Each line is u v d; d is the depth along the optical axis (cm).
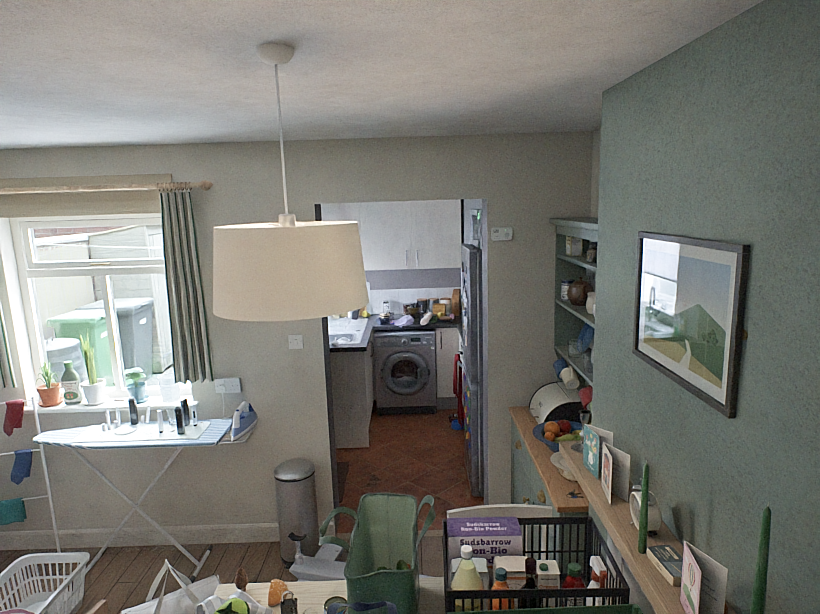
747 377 111.6
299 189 307.2
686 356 135.1
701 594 116.4
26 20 102.0
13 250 322.2
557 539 227.9
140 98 176.4
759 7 104.2
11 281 319.8
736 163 113.1
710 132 122.4
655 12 108.4
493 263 315.8
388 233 543.5
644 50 136.8
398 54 133.4
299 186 306.9
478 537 177.7
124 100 178.8
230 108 199.2
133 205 303.7
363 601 151.0
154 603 260.4
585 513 223.2
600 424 201.6
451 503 383.7
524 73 157.9
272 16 103.9
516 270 316.7
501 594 155.5
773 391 103.7
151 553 338.2
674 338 141.0
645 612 164.3
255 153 303.4
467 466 411.2
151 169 304.6
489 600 160.3
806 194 93.4
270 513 344.4
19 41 114.3
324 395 330.0
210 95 175.1
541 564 171.6
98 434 306.9
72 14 99.6
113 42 116.9
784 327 100.0
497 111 224.9
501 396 331.0
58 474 338.3
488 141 303.1
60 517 343.8
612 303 185.7
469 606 157.8
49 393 326.1
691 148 130.8
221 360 325.5
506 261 315.7
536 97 196.2
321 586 195.3
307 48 125.9
